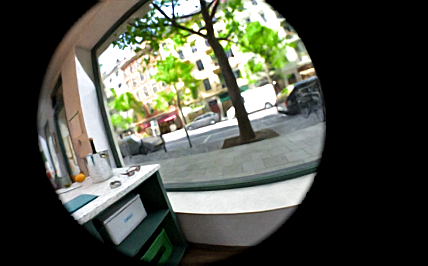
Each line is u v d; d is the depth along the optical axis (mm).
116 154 1600
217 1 3081
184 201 1005
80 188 701
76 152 1633
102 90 1717
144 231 634
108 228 536
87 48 1565
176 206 961
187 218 877
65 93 1623
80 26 1205
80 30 1263
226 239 753
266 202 662
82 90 1426
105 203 455
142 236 592
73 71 1430
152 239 879
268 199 679
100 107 1610
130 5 1177
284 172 814
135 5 1179
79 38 1319
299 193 586
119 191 543
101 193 557
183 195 1107
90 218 374
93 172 747
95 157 760
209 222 798
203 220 818
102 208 434
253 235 663
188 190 1153
